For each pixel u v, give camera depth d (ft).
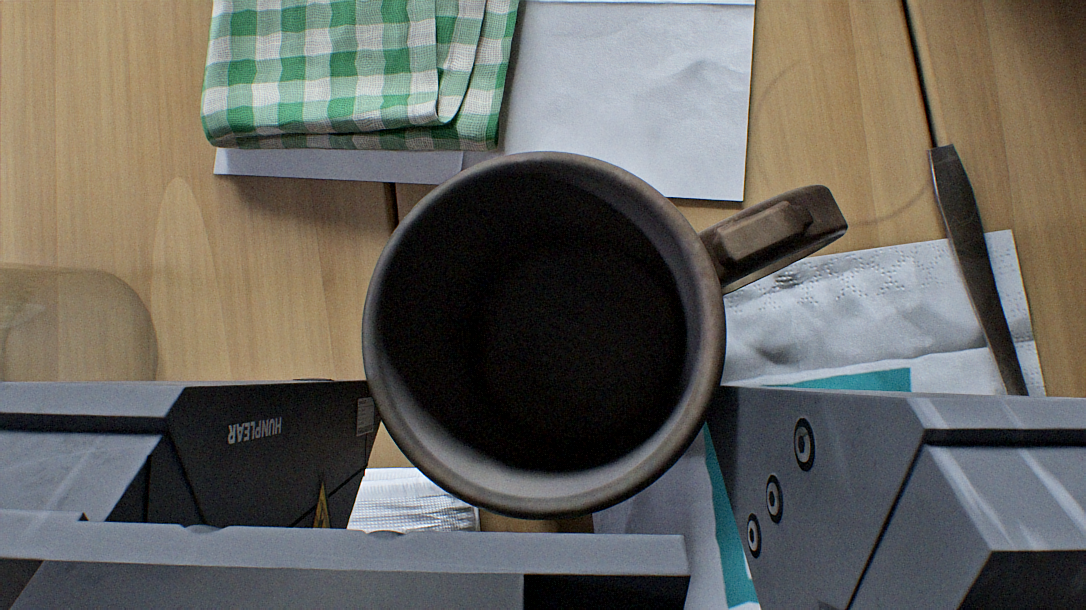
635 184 0.475
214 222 0.882
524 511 0.466
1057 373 0.717
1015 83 0.750
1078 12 0.746
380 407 0.488
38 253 0.919
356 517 0.718
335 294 0.848
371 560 0.178
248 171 0.877
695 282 0.468
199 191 0.889
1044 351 0.721
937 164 0.743
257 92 0.845
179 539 0.183
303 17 0.854
